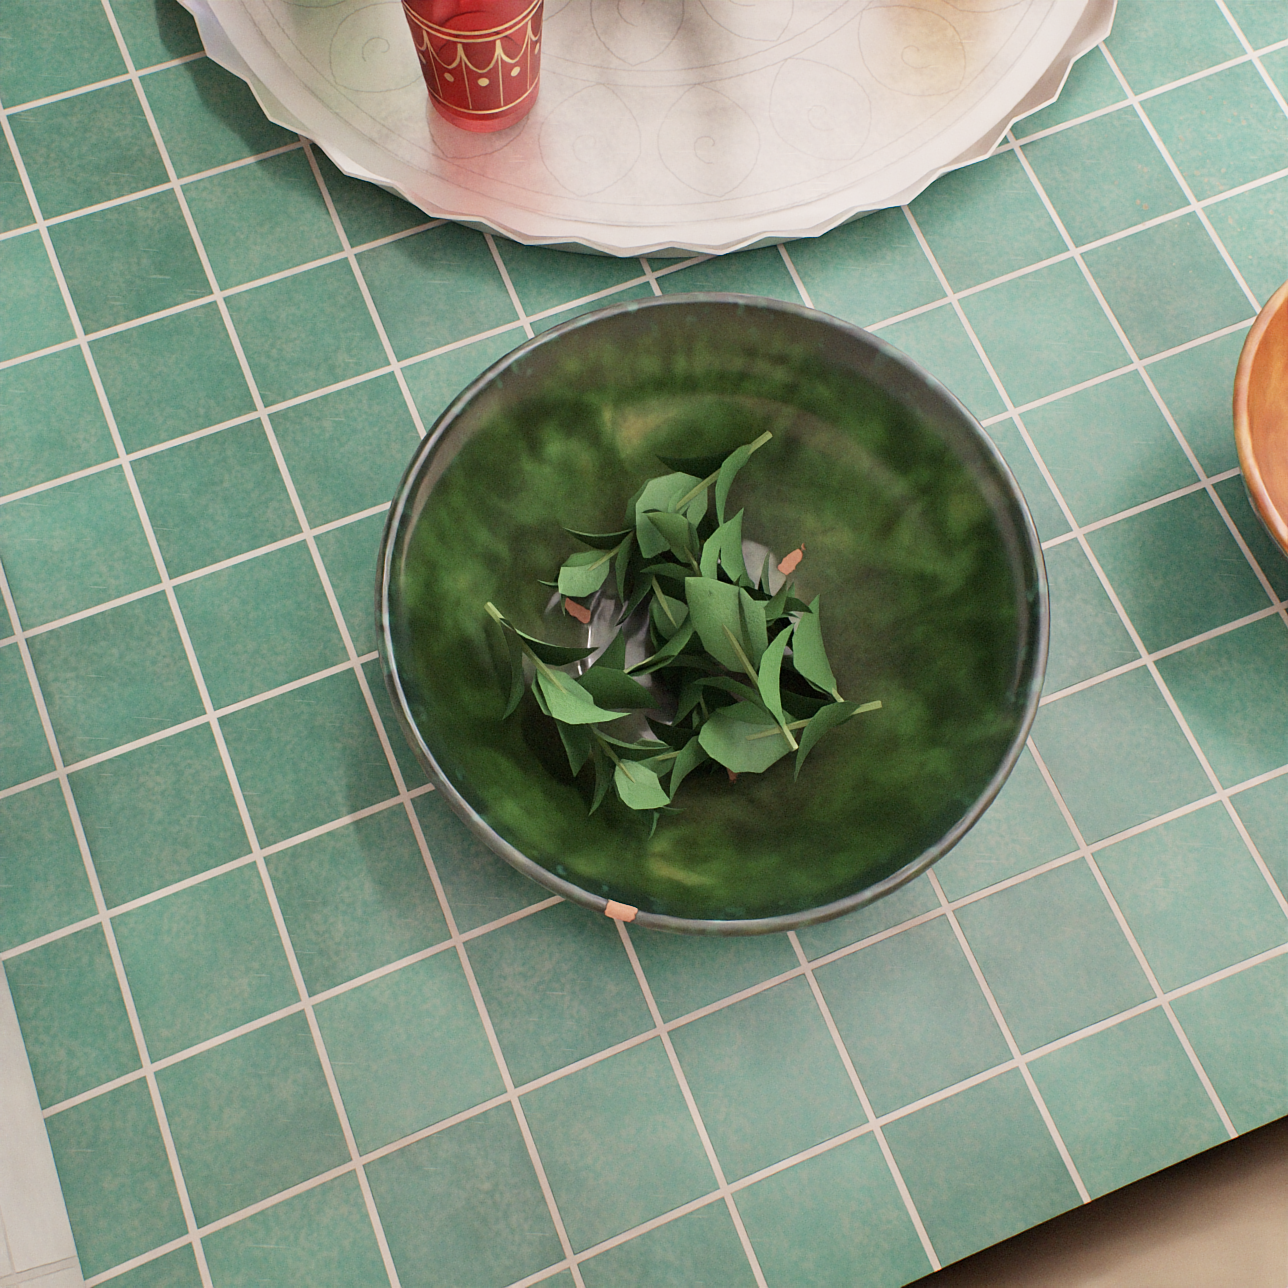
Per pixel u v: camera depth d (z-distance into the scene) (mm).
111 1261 441
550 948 470
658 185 553
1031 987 469
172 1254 441
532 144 558
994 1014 466
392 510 438
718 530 450
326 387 530
